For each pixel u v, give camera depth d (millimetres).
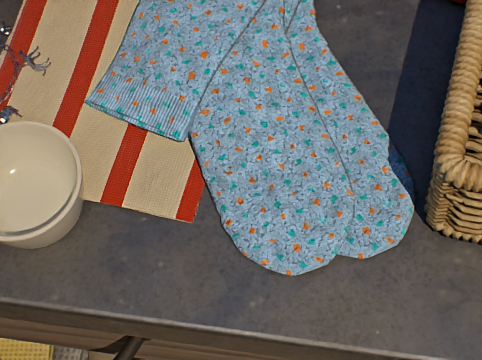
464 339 505
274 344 515
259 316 517
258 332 513
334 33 597
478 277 520
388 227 528
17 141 546
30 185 553
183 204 547
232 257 533
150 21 580
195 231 542
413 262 526
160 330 526
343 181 534
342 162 544
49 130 533
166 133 556
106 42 601
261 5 577
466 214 505
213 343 531
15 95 587
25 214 546
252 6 574
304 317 515
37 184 552
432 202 508
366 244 524
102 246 541
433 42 589
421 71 581
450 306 513
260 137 548
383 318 512
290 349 518
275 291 523
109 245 541
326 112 563
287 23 589
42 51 601
